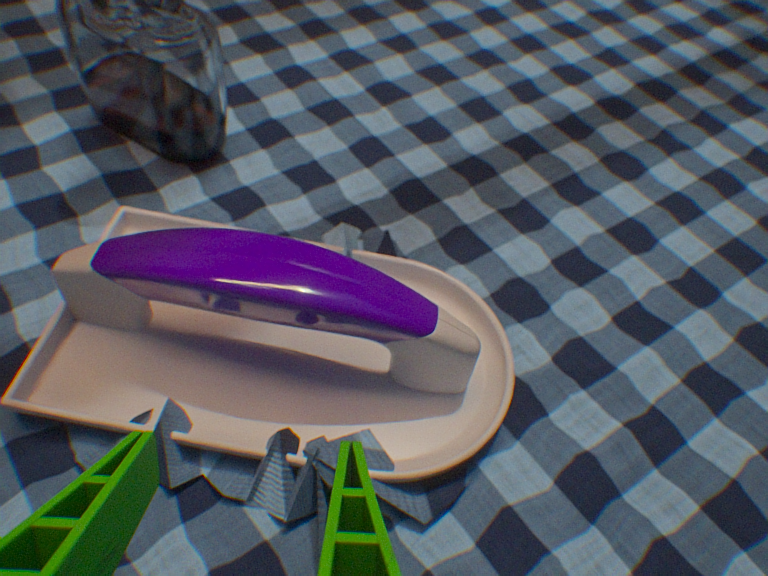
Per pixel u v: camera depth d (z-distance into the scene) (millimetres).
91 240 236
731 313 245
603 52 354
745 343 236
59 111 279
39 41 310
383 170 276
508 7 375
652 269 255
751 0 412
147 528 175
